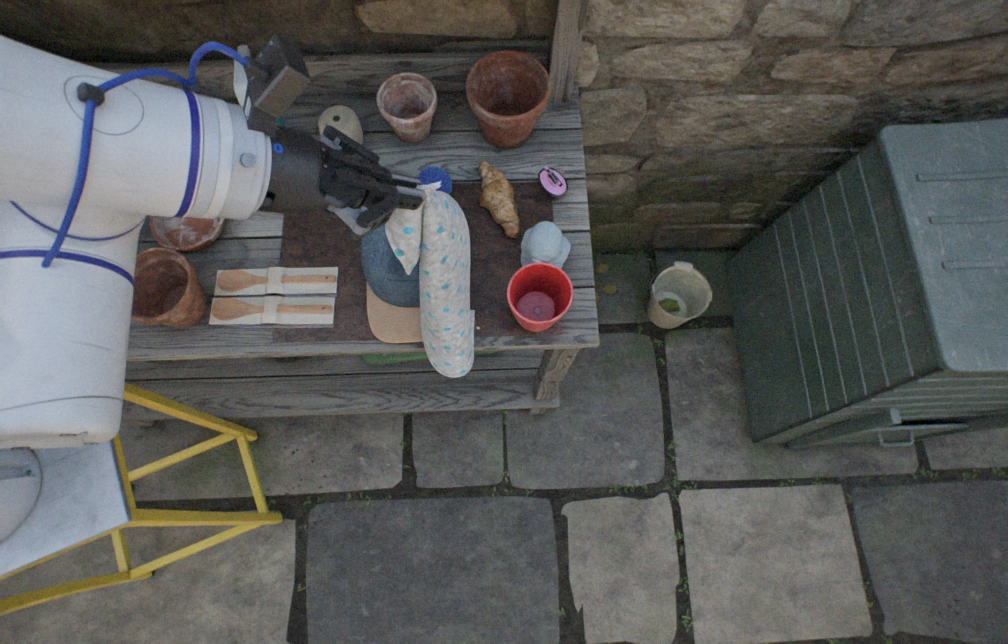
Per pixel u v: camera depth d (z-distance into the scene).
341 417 1.808
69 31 1.025
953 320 1.091
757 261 1.776
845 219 1.364
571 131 1.140
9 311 0.417
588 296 1.037
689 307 1.908
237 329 1.003
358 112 1.142
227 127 0.434
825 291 1.447
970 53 1.158
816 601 1.679
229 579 1.660
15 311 0.417
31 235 0.435
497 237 1.066
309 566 1.678
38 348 0.414
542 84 1.048
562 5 0.933
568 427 1.815
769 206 1.738
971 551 1.733
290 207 0.502
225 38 1.045
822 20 1.054
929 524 1.752
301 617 1.637
